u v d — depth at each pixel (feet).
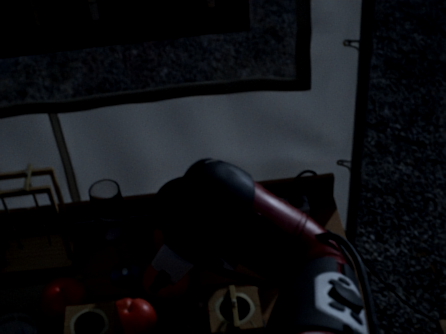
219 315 3.050
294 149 4.618
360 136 4.402
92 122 4.348
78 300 3.738
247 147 4.573
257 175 4.756
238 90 4.297
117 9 3.721
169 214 2.545
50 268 4.149
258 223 2.351
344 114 4.419
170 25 3.817
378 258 7.468
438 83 9.881
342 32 4.019
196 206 2.333
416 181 8.338
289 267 2.347
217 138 4.531
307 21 3.970
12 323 3.875
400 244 7.603
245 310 3.108
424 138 8.952
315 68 4.180
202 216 2.334
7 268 4.165
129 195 4.790
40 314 3.930
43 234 4.423
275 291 3.948
